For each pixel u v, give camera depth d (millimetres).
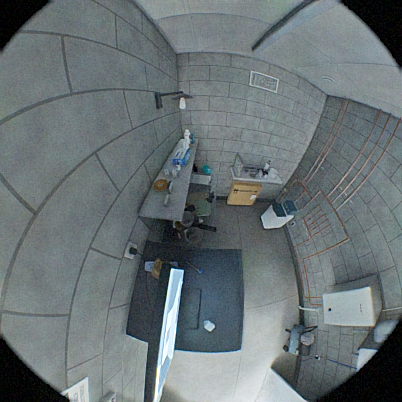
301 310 563
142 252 551
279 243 1564
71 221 166
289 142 1194
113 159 326
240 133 1284
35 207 67
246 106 991
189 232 909
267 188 1998
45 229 86
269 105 900
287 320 558
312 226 1044
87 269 183
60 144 116
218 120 1196
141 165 533
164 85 589
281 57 303
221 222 1988
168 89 680
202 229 988
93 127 204
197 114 1164
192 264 489
